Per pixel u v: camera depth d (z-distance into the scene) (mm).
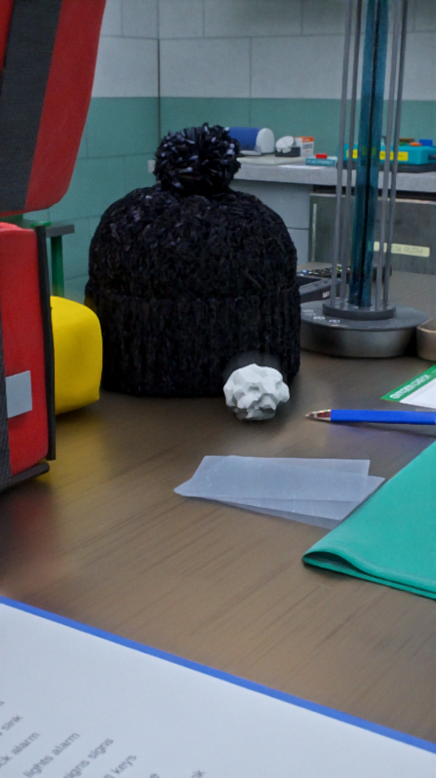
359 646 531
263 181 3139
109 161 3840
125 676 495
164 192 958
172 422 885
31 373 728
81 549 641
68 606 570
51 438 754
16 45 576
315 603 576
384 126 3495
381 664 515
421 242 2839
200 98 3910
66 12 599
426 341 1082
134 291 934
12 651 516
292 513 697
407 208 2839
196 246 926
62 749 440
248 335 952
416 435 856
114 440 839
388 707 479
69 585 594
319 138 3652
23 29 574
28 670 500
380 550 632
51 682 490
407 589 589
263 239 963
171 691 483
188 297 926
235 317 941
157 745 443
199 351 936
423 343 1085
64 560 626
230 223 941
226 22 3760
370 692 491
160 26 3935
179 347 938
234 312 940
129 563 622
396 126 1116
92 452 811
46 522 680
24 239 699
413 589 589
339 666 513
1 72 581
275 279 965
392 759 435
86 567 617
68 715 464
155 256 923
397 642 536
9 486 724
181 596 582
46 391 743
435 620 558
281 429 869
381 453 813
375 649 529
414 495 723
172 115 4003
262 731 454
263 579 603
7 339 702
